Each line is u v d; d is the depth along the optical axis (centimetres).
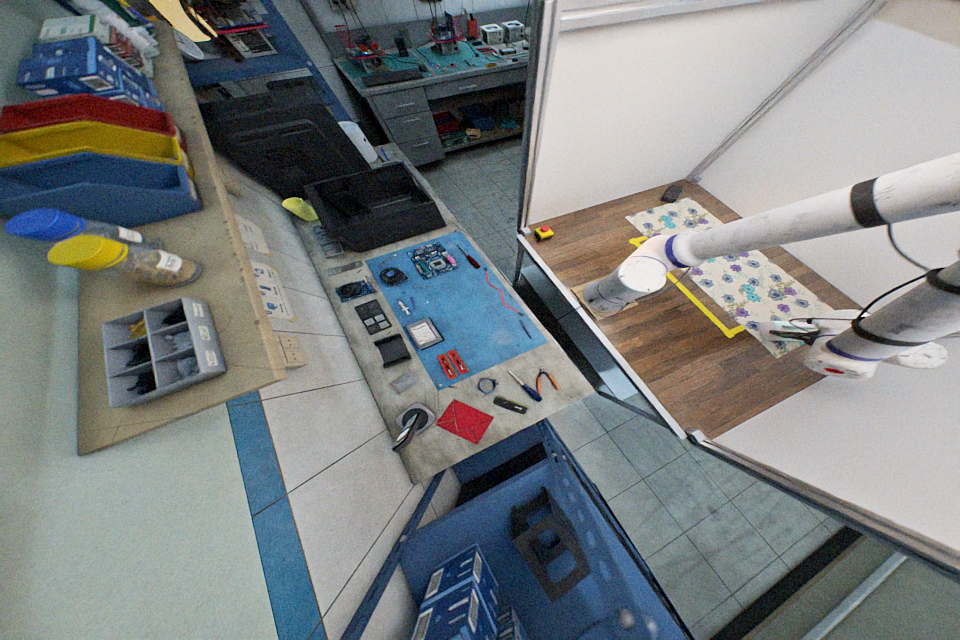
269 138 84.7
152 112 45.0
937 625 90.9
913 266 81.4
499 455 95.7
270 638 29.8
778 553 125.8
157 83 56.2
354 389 72.7
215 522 31.8
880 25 64.4
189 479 32.2
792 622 106.0
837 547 124.3
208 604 27.5
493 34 177.3
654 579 81.8
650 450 143.9
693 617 115.3
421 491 70.4
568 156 76.8
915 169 33.6
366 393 76.6
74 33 48.0
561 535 46.0
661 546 125.8
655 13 44.1
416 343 83.1
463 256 101.5
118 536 25.3
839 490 48.1
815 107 80.8
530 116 55.8
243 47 90.7
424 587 48.7
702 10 49.5
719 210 118.6
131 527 26.3
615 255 105.7
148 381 28.2
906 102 67.1
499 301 93.2
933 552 33.3
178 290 34.4
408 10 163.9
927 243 76.6
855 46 69.0
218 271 35.8
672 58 57.4
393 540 52.7
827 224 41.6
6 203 30.3
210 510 32.1
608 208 117.3
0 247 30.5
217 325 32.4
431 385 80.0
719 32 55.5
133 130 40.1
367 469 58.5
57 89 41.0
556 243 107.7
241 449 39.2
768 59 69.1
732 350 89.0
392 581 47.0
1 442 23.1
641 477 138.2
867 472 49.4
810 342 73.6
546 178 83.4
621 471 139.1
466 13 171.4
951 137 64.5
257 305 34.3
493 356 84.3
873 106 71.7
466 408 77.2
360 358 83.1
